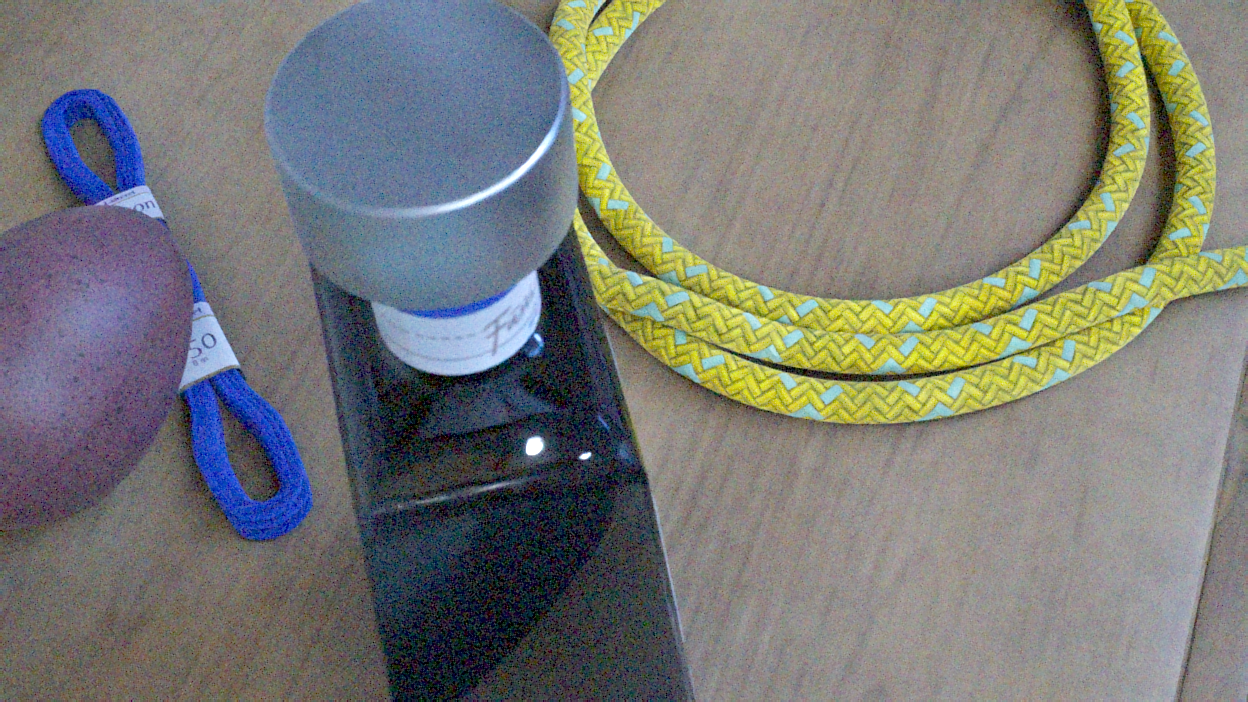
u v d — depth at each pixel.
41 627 0.391
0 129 0.476
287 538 0.401
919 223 0.445
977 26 0.482
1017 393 0.408
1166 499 0.397
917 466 0.405
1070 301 0.407
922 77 0.472
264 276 0.444
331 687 0.380
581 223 0.439
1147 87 0.467
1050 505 0.398
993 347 0.408
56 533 0.404
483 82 0.234
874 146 0.459
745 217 0.448
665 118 0.468
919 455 0.406
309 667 0.383
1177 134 0.448
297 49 0.239
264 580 0.395
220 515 0.405
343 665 0.383
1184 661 0.379
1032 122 0.462
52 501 0.379
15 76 0.487
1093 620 0.381
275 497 0.395
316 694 0.379
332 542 0.400
